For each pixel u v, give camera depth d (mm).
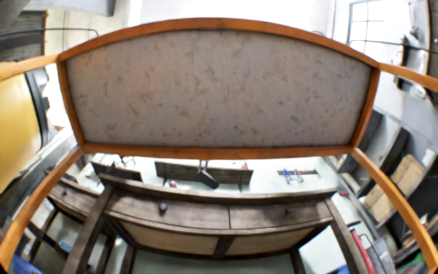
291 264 683
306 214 530
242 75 337
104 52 284
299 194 582
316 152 422
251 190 1328
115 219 436
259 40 295
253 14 1830
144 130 402
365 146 1201
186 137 416
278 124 402
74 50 240
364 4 934
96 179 1094
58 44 1442
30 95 468
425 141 350
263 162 1729
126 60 303
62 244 360
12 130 310
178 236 532
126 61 305
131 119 383
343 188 1291
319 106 375
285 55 311
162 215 480
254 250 667
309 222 493
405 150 688
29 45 743
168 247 632
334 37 1709
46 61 193
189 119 389
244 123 399
